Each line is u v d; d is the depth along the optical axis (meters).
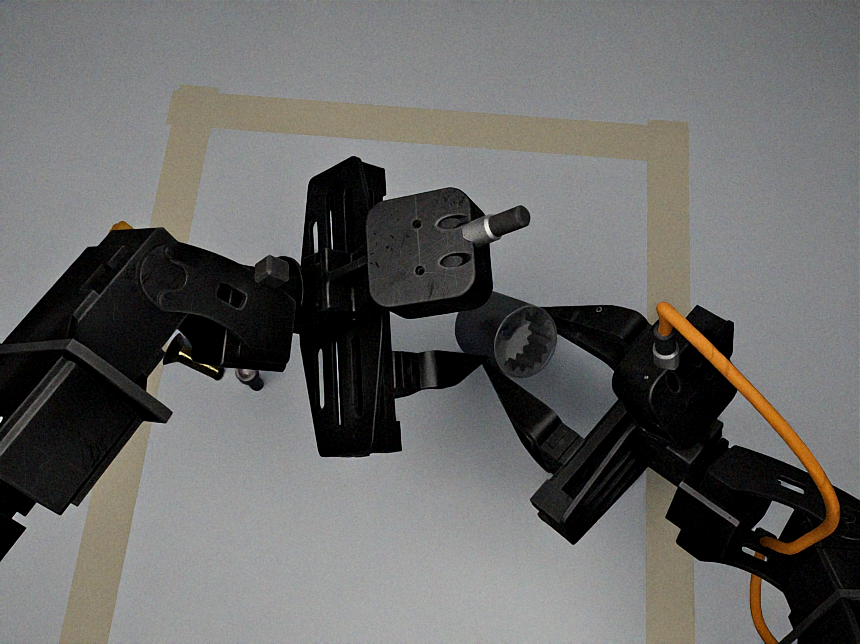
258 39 0.862
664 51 0.854
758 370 0.751
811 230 0.792
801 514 0.414
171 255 0.339
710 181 0.809
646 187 0.807
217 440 0.735
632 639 0.683
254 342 0.368
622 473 0.474
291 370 0.754
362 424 0.406
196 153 0.822
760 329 0.763
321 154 0.821
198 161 0.819
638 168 0.814
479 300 0.352
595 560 0.702
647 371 0.376
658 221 0.796
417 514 0.714
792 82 0.842
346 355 0.420
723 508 0.418
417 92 0.842
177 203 0.805
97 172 0.817
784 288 0.775
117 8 0.875
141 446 0.734
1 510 0.310
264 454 0.731
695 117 0.831
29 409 0.290
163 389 0.750
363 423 0.406
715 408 0.395
